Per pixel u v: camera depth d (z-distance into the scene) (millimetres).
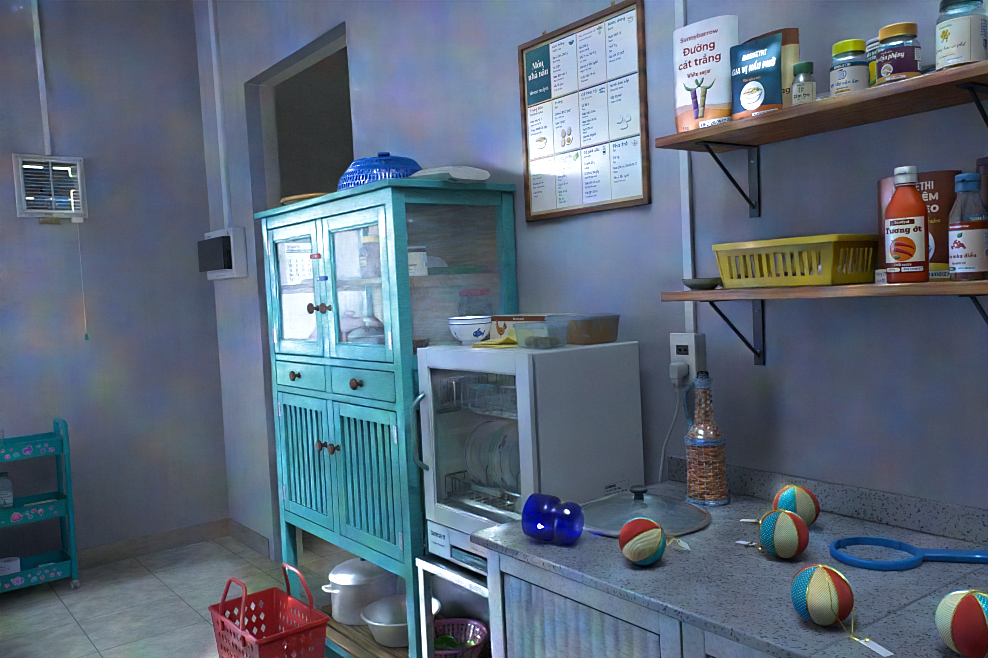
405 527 2251
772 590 1288
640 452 2035
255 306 4130
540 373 1838
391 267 2214
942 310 1503
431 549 2195
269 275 2880
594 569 1415
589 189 2185
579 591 1455
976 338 1462
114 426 4292
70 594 3854
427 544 2281
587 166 2185
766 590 1289
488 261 2527
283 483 2911
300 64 3755
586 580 1393
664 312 2017
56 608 3687
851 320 1639
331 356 2542
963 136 1457
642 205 2050
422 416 2181
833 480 1695
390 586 2883
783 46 1612
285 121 4826
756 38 1659
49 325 4110
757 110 1579
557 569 1451
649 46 1999
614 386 1978
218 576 3977
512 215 2432
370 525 2425
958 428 1496
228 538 4598
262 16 3800
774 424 1794
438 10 2689
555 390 1865
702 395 1784
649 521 1414
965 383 1481
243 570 4044
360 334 2495
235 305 4350
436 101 2736
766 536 1412
